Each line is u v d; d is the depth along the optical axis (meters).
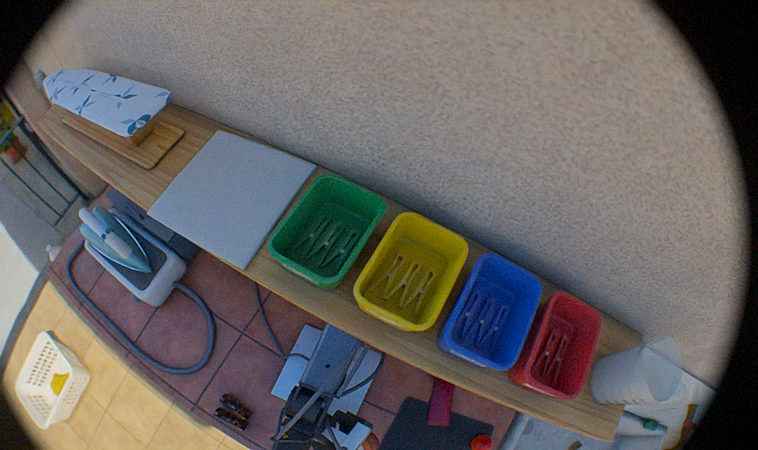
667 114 0.182
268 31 0.332
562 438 0.991
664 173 0.227
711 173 0.184
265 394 0.780
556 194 0.340
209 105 0.533
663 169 0.225
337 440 0.516
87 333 1.548
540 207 0.371
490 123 0.313
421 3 0.231
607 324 0.455
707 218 0.219
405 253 0.468
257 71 0.405
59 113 0.575
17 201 1.040
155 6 0.346
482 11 0.212
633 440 0.881
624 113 0.213
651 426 0.741
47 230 1.314
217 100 0.508
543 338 0.437
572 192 0.324
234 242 0.465
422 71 0.299
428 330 0.438
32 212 1.166
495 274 0.448
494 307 0.453
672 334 0.393
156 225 0.779
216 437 1.418
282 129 0.500
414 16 0.247
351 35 0.296
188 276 0.894
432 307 0.405
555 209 0.359
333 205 0.502
